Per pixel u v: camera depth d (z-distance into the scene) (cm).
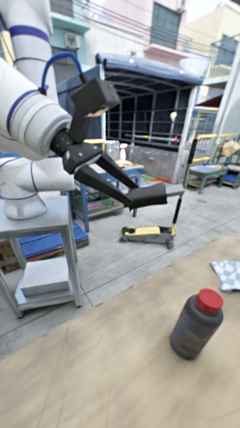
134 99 387.4
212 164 336.9
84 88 22.2
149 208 259.7
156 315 39.9
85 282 138.8
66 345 34.4
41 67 60.1
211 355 33.1
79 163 27.2
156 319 39.1
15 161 74.0
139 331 36.8
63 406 27.0
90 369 31.1
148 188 32.7
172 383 29.5
